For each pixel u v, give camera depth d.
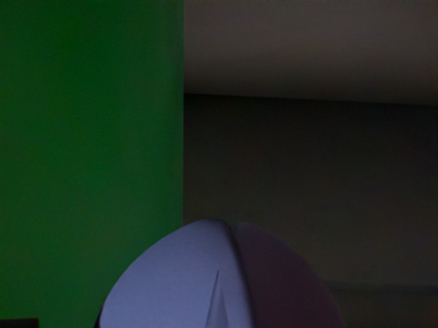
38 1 0.161
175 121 0.197
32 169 0.154
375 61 0.306
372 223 0.331
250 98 0.341
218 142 0.337
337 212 0.332
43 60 0.160
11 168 0.151
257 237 0.100
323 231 0.330
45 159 0.156
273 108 0.341
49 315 0.151
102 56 0.171
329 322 0.097
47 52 0.161
